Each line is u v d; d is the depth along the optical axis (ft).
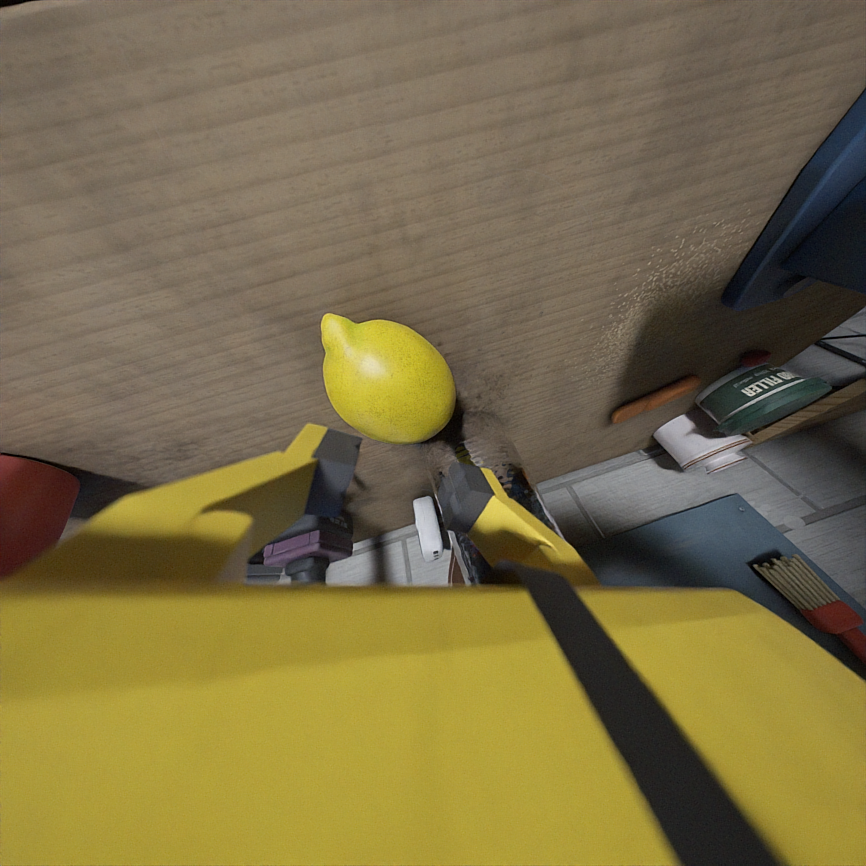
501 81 0.283
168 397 0.482
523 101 0.300
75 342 0.370
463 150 0.319
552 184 0.375
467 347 0.591
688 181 0.426
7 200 0.256
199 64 0.227
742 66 0.328
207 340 0.418
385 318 0.475
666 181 0.416
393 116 0.281
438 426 0.468
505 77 0.281
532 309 0.554
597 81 0.303
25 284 0.308
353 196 0.326
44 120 0.228
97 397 0.445
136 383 0.444
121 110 0.234
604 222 0.443
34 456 0.506
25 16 0.193
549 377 0.787
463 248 0.413
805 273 0.556
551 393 0.870
